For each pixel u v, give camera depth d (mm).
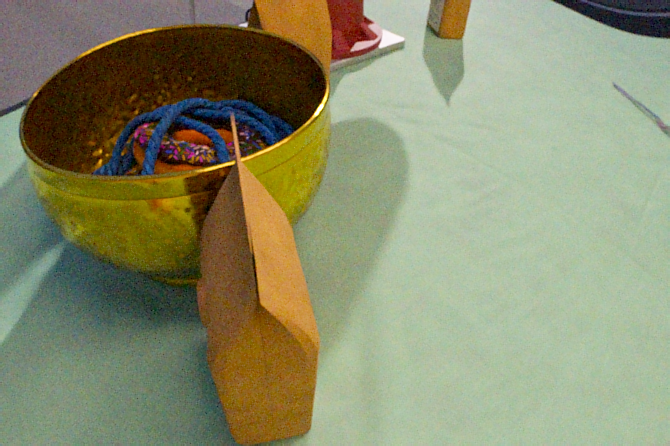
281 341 159
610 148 490
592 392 258
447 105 530
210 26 324
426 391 262
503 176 429
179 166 279
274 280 150
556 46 747
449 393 262
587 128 519
